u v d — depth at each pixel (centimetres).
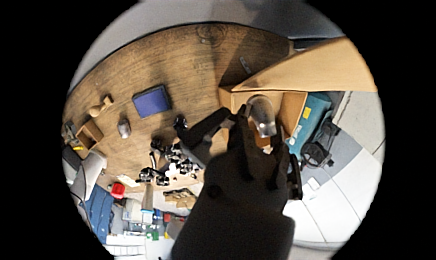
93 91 10.0
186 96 24.0
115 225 105.4
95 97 11.4
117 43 6.7
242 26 14.2
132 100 17.8
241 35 16.1
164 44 13.2
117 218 129.5
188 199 239.9
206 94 25.4
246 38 16.8
